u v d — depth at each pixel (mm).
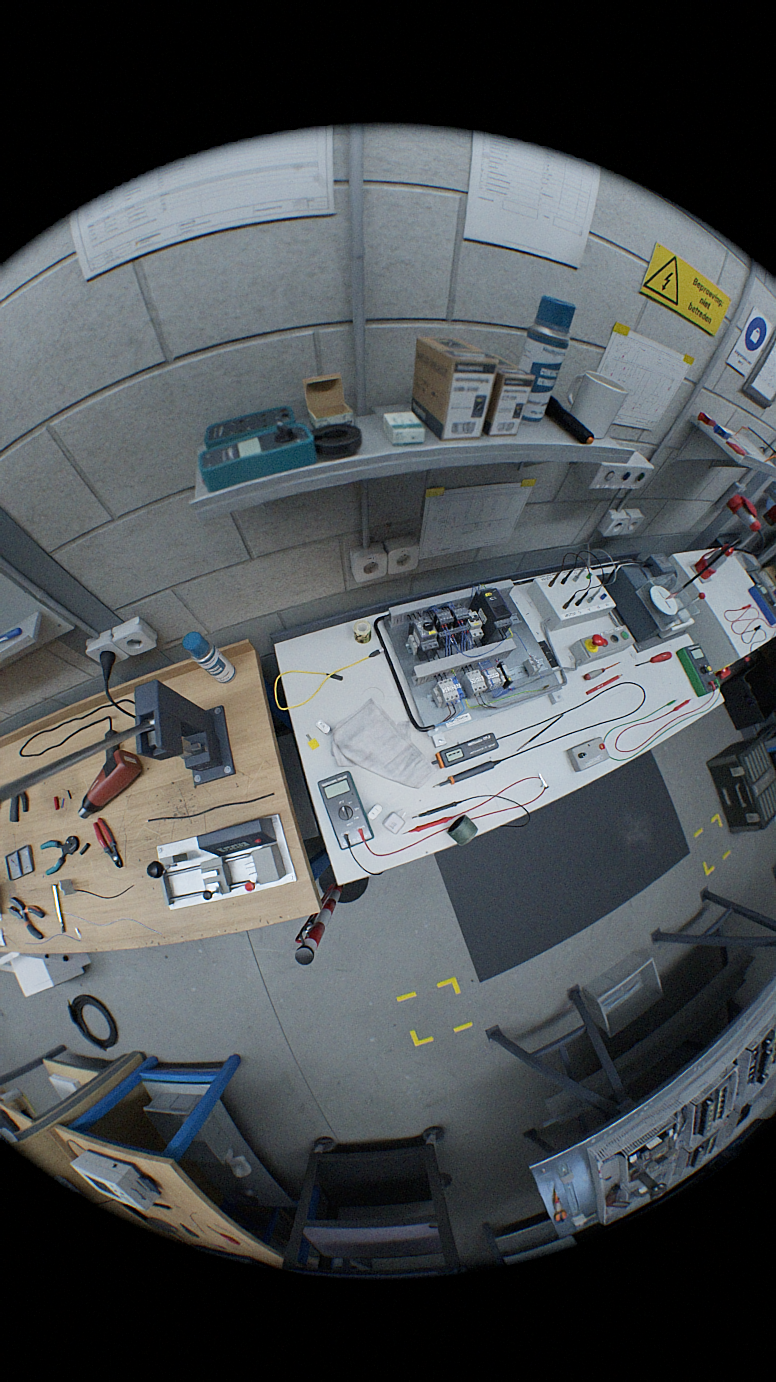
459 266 217
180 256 133
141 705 546
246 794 751
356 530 653
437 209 135
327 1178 672
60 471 298
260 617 813
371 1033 1186
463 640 861
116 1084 734
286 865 685
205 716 752
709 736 1726
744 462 412
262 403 353
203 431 358
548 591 895
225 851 664
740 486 711
